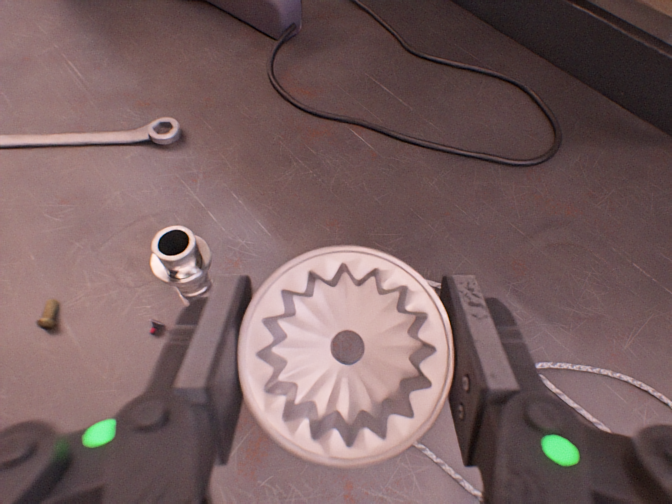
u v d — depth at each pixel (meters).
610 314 0.389
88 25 0.584
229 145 0.482
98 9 0.602
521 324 0.383
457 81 0.539
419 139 0.481
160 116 0.502
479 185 0.459
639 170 0.472
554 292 0.399
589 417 0.342
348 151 0.480
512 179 0.464
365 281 0.126
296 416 0.104
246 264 0.408
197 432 0.081
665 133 0.500
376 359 0.123
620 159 0.480
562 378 0.360
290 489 0.317
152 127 0.475
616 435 0.080
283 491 0.317
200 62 0.550
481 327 0.097
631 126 0.505
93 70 0.540
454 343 0.103
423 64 0.555
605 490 0.072
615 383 0.359
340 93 0.526
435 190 0.455
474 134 0.495
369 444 0.100
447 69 0.550
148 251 0.414
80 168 0.463
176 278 0.328
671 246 0.425
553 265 0.413
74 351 0.365
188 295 0.356
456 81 0.539
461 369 0.097
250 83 0.532
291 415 0.107
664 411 0.348
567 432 0.074
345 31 0.586
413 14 0.607
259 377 0.103
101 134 0.480
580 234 0.430
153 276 0.401
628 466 0.074
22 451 0.070
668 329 0.383
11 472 0.069
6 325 0.376
